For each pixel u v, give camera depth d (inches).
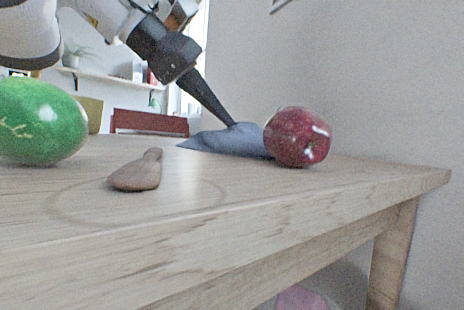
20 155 4.05
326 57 25.84
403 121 18.87
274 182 5.14
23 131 3.84
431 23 17.37
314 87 27.26
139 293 2.38
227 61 48.13
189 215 2.67
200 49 9.63
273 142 8.10
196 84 11.60
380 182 6.67
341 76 24.09
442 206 16.53
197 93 12.04
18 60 9.31
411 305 18.06
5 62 9.34
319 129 7.09
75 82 79.92
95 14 8.64
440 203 16.64
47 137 4.11
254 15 39.31
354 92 22.75
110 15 8.62
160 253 2.47
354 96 22.74
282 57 32.55
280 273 7.22
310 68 27.89
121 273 2.23
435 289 16.77
